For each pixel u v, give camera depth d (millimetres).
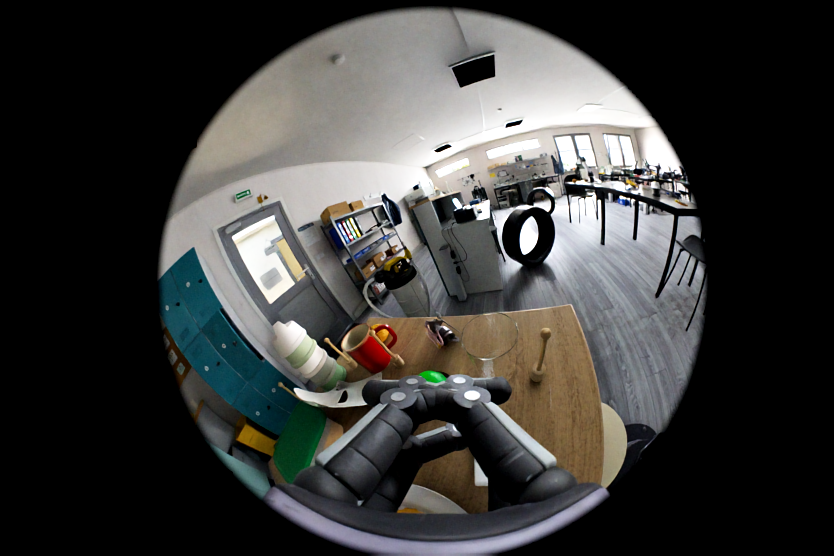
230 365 445
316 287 1744
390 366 301
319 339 1665
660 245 544
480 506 53
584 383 122
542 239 1605
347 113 1013
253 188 891
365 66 439
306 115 683
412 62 542
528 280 1406
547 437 97
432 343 317
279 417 647
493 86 1071
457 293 1559
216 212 512
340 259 2070
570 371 147
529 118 2229
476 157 4656
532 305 1135
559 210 2757
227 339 463
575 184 1418
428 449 55
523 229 2576
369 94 855
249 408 445
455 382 72
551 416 116
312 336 1588
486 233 1208
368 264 2231
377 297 2225
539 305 1098
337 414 220
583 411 95
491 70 699
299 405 190
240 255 869
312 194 1690
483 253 1321
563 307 239
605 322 648
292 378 1005
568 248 1503
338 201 2115
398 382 73
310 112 679
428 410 56
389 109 1281
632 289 626
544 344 130
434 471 109
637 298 550
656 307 373
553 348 191
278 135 659
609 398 328
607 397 340
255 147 540
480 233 1226
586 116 1419
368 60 379
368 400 64
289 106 435
